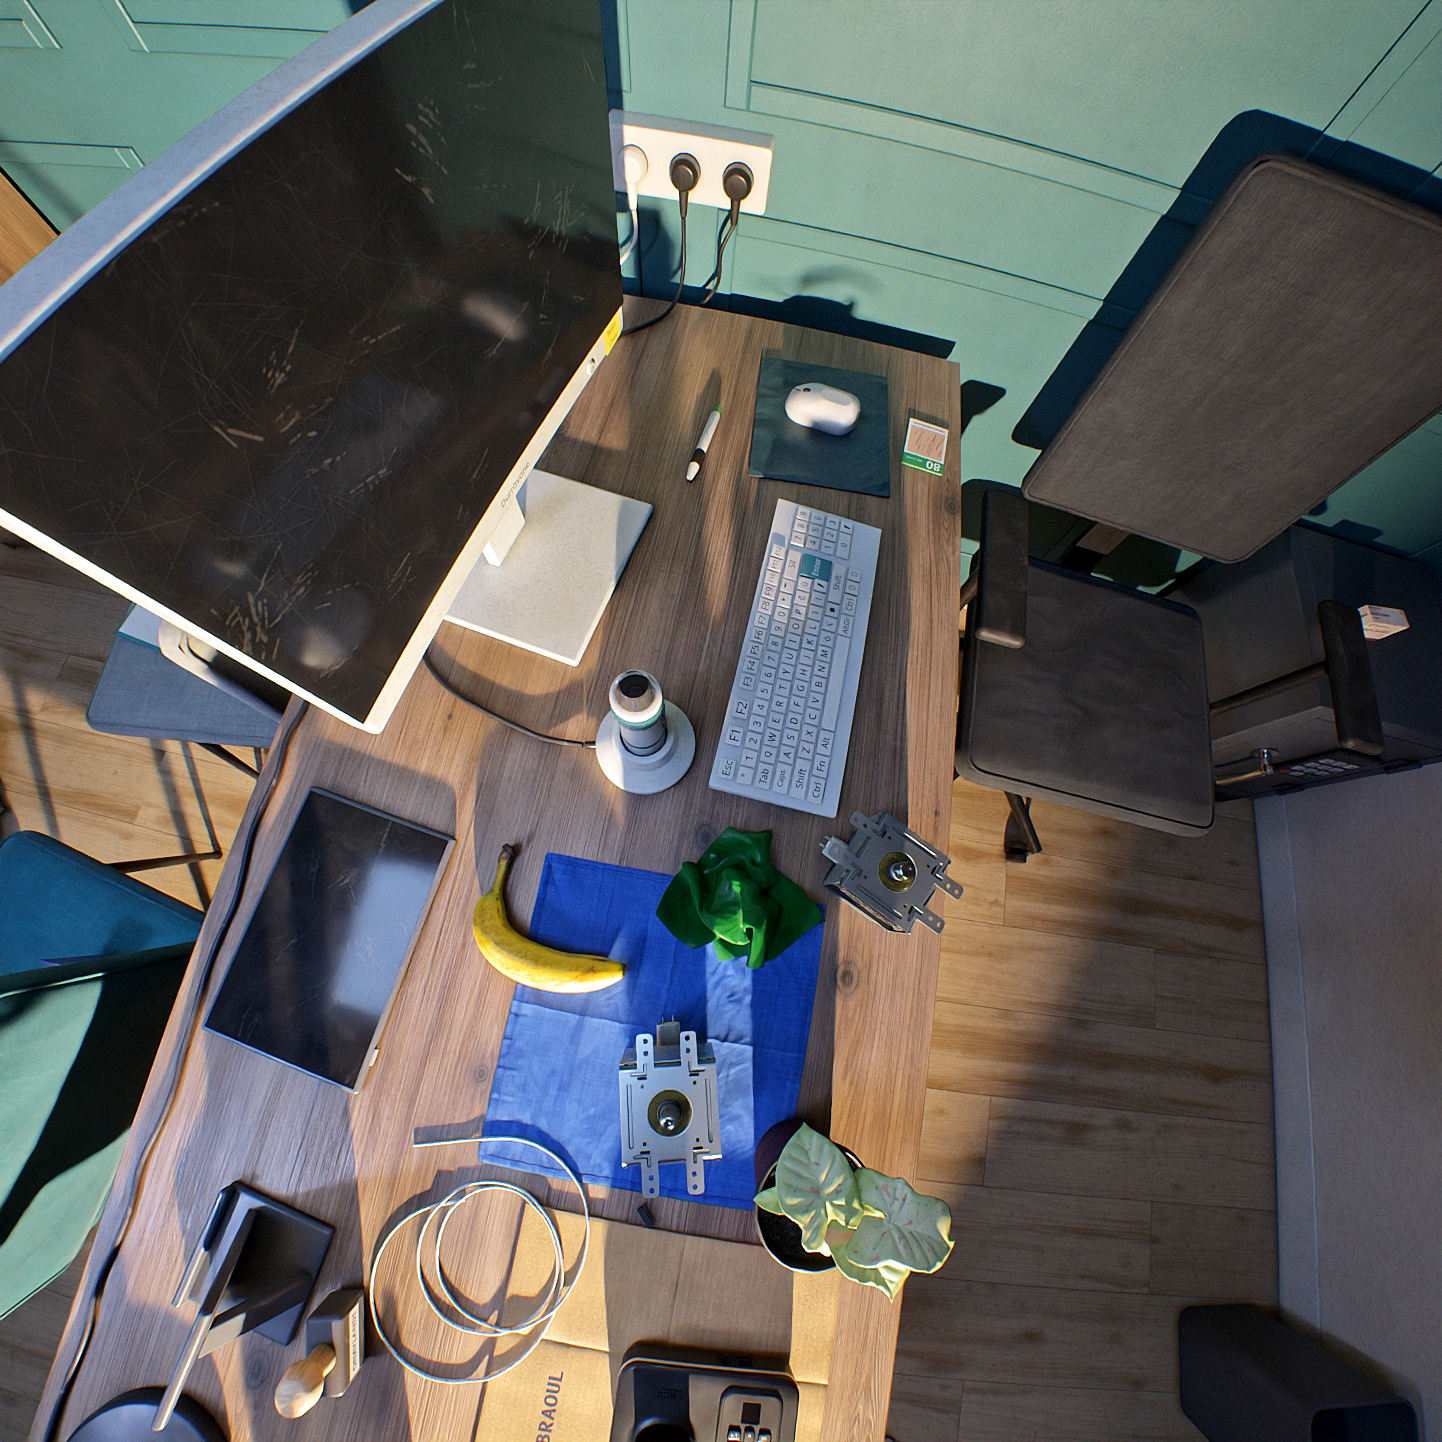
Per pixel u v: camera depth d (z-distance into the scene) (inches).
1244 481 30.13
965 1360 39.39
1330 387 24.52
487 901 20.29
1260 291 22.21
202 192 7.66
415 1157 18.21
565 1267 17.40
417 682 23.62
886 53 21.09
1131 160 22.56
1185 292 23.35
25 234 31.63
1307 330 22.81
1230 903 52.56
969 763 34.13
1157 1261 42.22
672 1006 20.43
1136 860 53.33
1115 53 19.41
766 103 23.41
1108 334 30.34
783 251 30.09
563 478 26.84
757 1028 20.38
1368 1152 38.59
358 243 10.65
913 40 20.51
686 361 30.44
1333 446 26.80
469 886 21.25
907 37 20.46
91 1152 22.22
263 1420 15.30
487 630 24.13
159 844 47.33
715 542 26.73
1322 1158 41.69
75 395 7.17
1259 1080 47.34
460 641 24.33
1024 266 28.06
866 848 19.23
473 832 21.89
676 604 25.57
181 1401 15.04
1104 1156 44.74
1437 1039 36.14
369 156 10.03
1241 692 36.14
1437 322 20.90
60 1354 15.26
